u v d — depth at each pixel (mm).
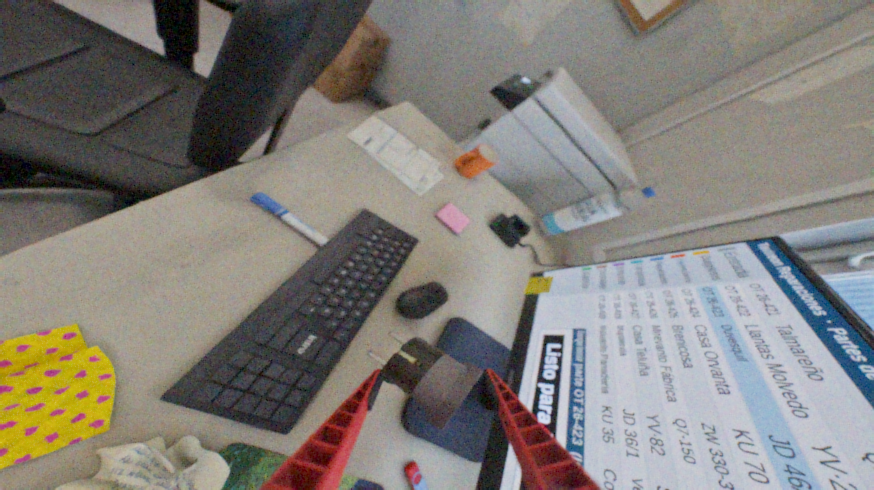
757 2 1018
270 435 273
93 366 220
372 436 327
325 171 465
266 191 385
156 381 244
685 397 244
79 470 202
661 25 1143
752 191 650
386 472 319
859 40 816
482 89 1568
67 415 206
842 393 196
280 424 268
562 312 407
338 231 427
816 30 1026
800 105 774
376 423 336
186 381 247
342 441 99
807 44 998
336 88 1539
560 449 97
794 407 203
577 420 277
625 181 841
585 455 249
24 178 459
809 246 531
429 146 705
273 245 358
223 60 266
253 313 302
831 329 227
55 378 203
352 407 127
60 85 475
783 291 270
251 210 361
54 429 199
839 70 784
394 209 524
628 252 748
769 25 1052
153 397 239
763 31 1068
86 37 539
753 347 246
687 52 1182
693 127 1046
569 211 775
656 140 1151
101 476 203
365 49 1401
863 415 183
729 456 201
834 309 237
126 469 196
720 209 667
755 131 808
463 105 1676
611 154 794
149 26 1144
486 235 678
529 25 1278
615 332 333
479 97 1608
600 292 399
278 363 291
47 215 729
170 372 251
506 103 777
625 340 318
